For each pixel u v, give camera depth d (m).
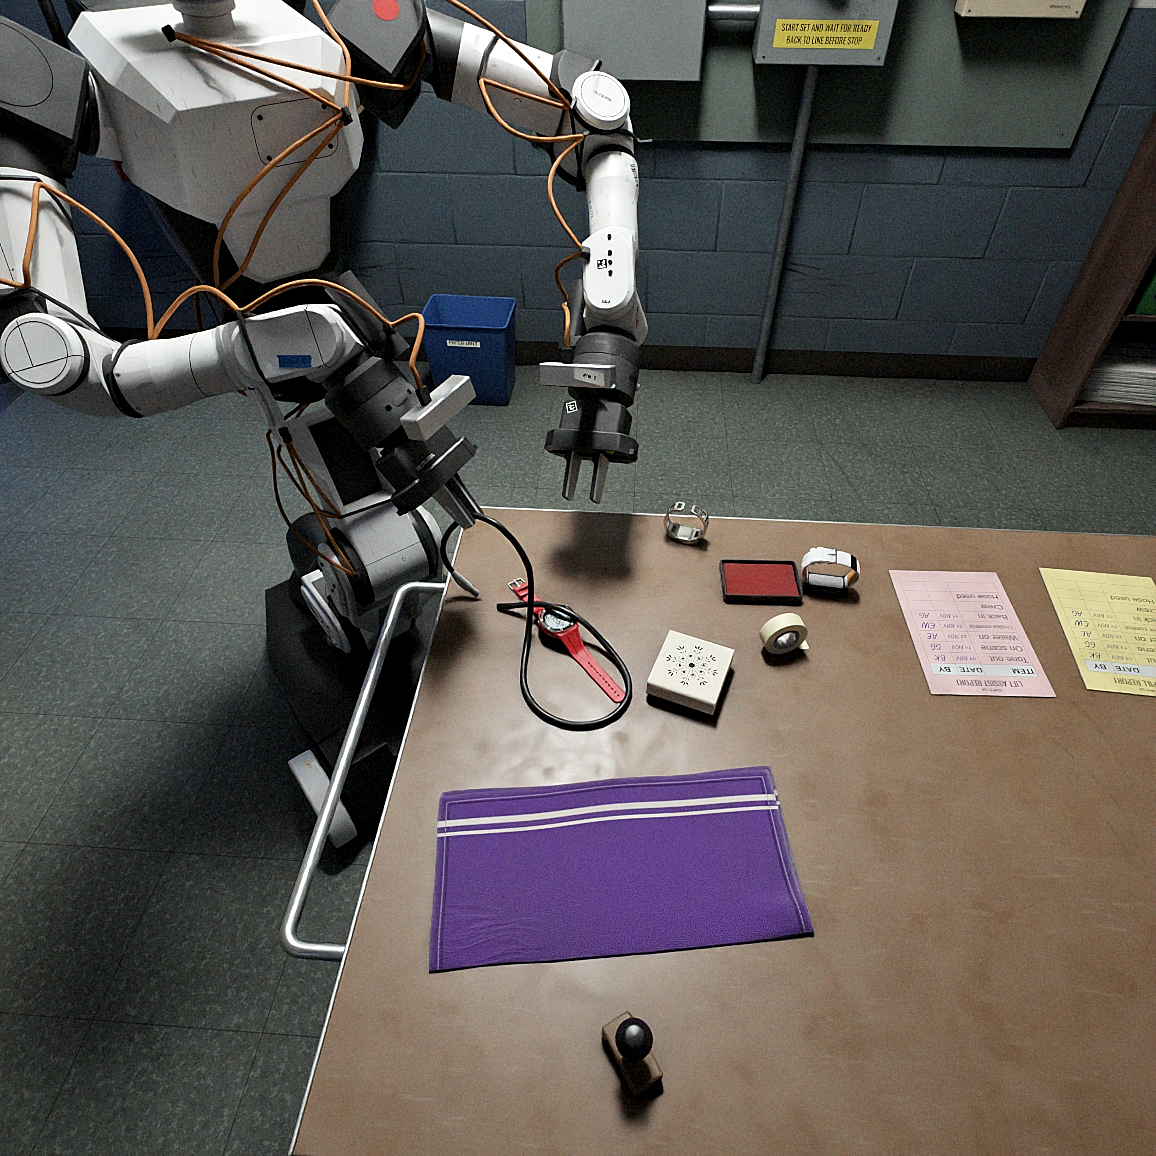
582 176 1.049
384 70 0.902
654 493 2.322
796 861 0.755
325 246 0.981
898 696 0.895
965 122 2.174
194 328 2.839
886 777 0.820
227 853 1.522
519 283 2.629
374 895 0.731
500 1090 0.620
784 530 1.100
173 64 0.772
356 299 0.748
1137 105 2.136
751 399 2.690
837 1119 0.606
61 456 2.453
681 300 2.634
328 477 1.148
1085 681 0.908
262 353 0.749
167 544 2.160
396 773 0.825
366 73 0.916
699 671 0.881
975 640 0.953
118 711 1.761
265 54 0.813
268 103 0.821
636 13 1.951
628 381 0.951
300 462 1.116
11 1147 1.188
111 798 1.607
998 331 2.639
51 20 0.815
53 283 0.759
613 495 2.315
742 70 2.119
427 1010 0.661
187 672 1.841
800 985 0.675
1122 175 2.263
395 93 0.944
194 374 0.772
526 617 0.982
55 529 2.205
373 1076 0.627
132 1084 1.247
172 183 0.823
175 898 1.459
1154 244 2.114
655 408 2.650
